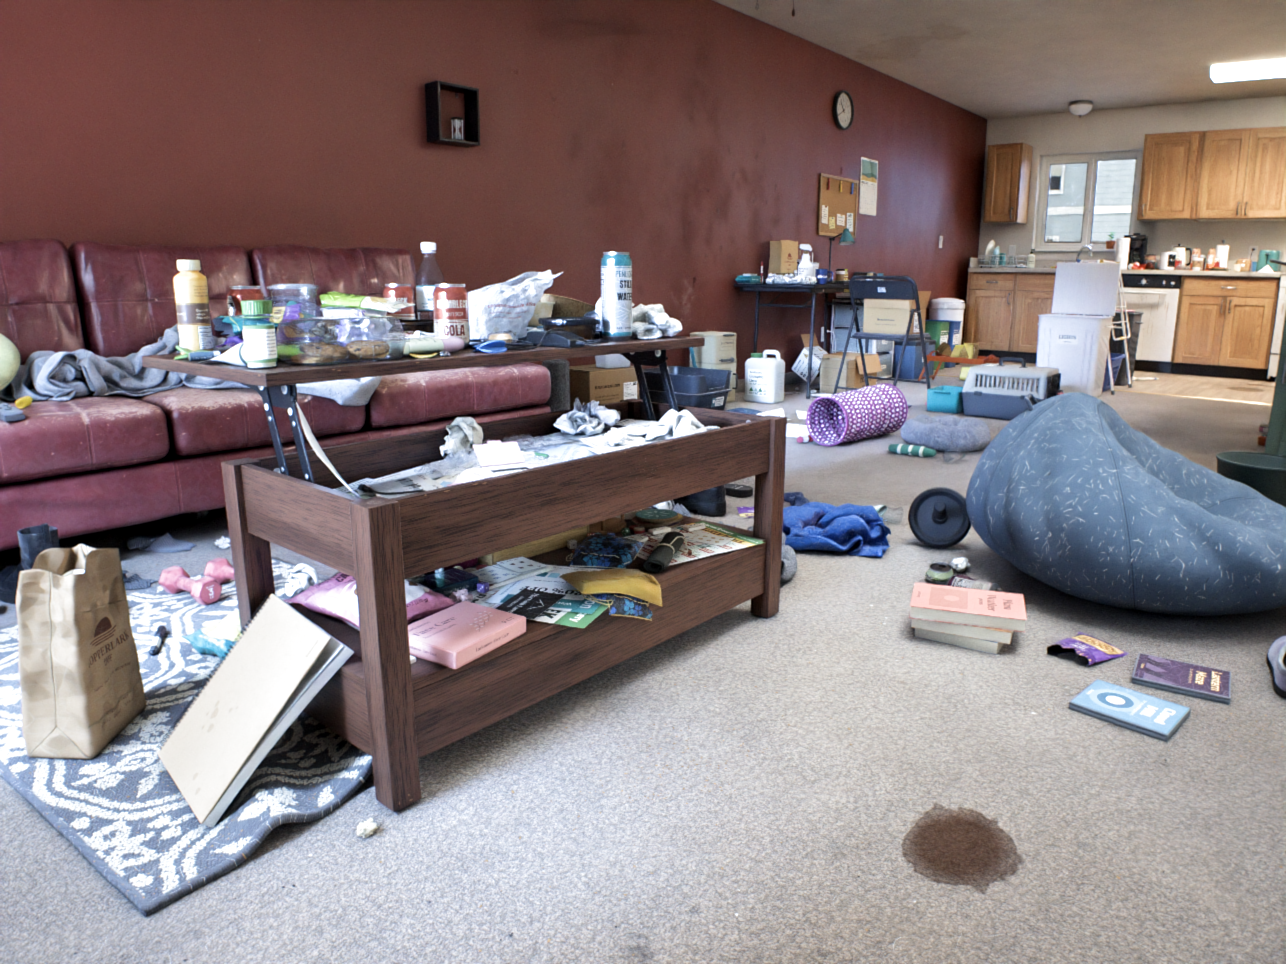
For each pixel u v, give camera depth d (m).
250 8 3.096
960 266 8.654
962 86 7.229
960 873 1.092
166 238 3.014
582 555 1.706
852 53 6.260
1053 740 1.419
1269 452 3.625
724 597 1.807
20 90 2.591
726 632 1.872
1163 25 5.276
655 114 4.874
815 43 6.012
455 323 1.581
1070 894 1.049
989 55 6.200
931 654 1.759
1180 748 1.384
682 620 1.703
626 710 1.528
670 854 1.138
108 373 2.369
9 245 2.410
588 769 1.340
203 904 1.023
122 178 2.869
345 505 1.166
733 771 1.336
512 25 4.019
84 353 2.294
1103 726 1.461
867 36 5.806
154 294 2.701
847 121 6.485
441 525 1.215
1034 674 1.664
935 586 1.922
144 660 1.684
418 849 1.141
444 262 3.948
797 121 5.993
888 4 5.106
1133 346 6.521
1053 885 1.067
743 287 5.635
